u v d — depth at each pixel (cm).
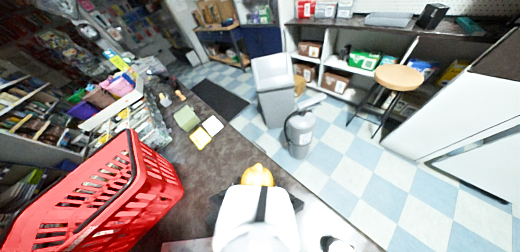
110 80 81.0
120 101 76.3
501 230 65.0
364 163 112.0
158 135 66.4
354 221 89.2
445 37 64.3
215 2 219.2
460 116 61.8
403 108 113.0
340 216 31.9
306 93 184.7
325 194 105.5
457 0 66.5
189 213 40.8
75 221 36.4
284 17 141.2
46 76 269.3
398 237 77.2
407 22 74.5
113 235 29.4
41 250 27.0
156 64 132.9
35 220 29.9
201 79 294.3
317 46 136.6
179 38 338.9
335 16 117.1
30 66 246.3
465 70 51.6
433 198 83.8
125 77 82.4
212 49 311.1
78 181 35.7
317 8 118.7
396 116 121.3
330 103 163.9
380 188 97.2
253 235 8.2
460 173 77.2
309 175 118.3
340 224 30.7
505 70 42.6
